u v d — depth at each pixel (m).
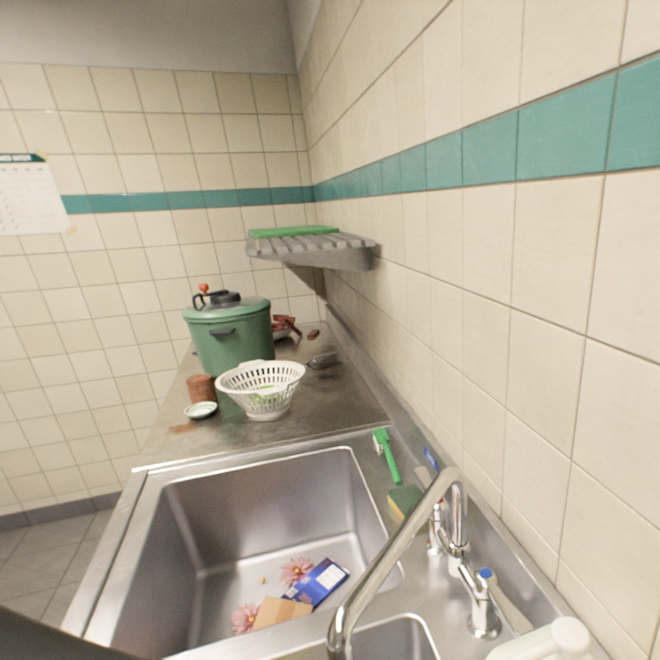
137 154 1.872
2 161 1.749
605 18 0.354
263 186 2.063
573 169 0.417
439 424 0.938
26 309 1.957
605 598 0.490
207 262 2.111
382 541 0.893
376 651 0.691
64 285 1.966
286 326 2.169
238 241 2.119
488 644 0.631
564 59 0.403
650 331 0.366
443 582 0.738
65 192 1.845
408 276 0.957
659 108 0.322
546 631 0.470
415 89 0.739
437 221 0.751
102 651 0.088
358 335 1.656
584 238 0.420
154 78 1.796
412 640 0.702
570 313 0.461
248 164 2.010
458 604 0.696
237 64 1.861
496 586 0.599
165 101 1.834
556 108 0.425
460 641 0.637
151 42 1.753
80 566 2.032
